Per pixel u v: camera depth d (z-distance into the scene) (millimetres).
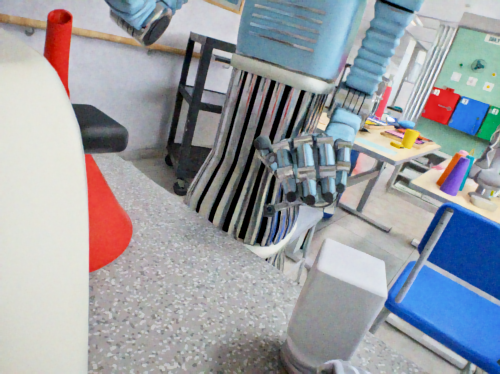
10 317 57
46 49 243
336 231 2536
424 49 9476
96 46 2065
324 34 643
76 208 70
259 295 309
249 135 747
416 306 1092
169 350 229
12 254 54
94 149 118
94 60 2097
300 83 671
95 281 267
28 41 1762
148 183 452
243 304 292
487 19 3287
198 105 2091
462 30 3419
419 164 3624
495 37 3248
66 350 76
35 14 1726
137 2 535
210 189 799
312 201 330
